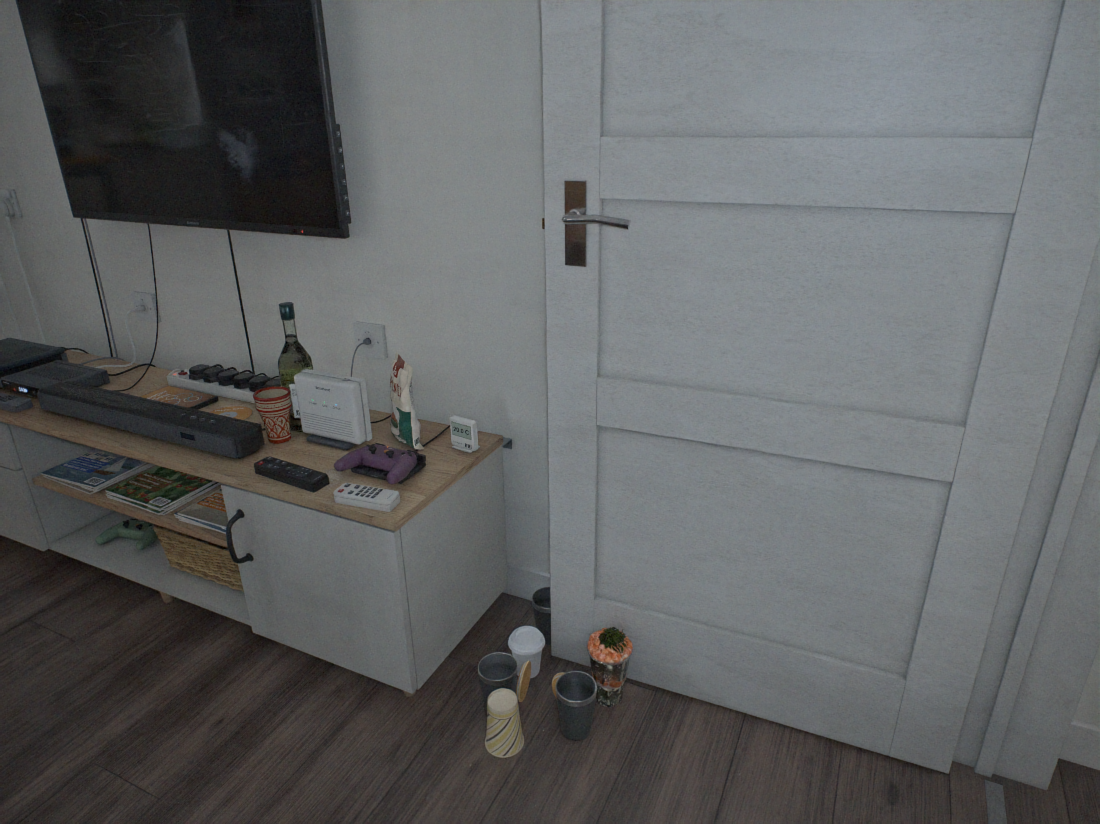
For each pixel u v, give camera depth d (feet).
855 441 3.997
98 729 4.986
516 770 4.626
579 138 4.004
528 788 4.503
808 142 3.553
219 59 5.196
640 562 4.944
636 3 3.680
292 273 6.102
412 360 5.868
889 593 4.289
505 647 5.675
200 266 6.566
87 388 5.934
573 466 4.823
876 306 3.742
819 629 4.569
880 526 4.162
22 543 7.152
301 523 4.734
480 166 4.977
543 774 4.595
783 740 4.810
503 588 5.909
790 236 3.787
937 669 4.293
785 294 3.905
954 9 3.171
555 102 3.986
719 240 3.943
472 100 4.828
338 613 4.911
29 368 6.685
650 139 3.853
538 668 5.377
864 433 3.960
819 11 3.375
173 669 5.509
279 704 5.169
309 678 5.400
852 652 4.534
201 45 5.222
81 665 5.564
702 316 4.137
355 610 4.816
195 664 5.555
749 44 3.541
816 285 3.824
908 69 3.318
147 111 5.690
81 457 6.539
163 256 6.737
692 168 3.820
